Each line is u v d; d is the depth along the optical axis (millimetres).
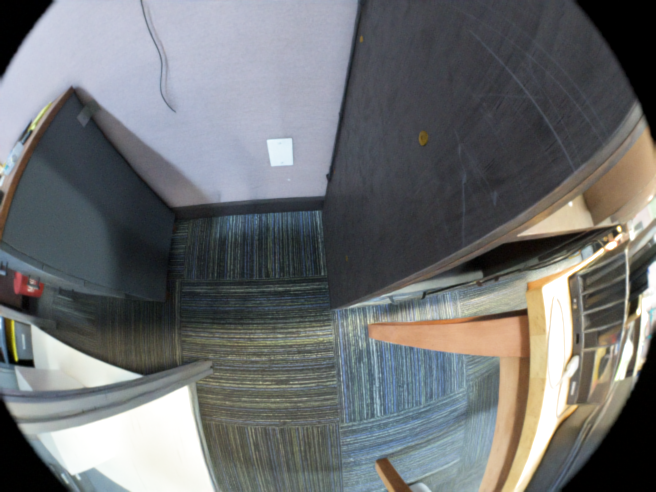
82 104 255
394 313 813
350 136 380
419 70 135
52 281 292
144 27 182
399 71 166
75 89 204
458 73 94
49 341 385
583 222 141
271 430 617
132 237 548
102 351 630
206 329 748
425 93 137
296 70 372
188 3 177
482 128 90
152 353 680
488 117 83
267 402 663
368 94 260
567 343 99
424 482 486
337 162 521
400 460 561
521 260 341
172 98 371
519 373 149
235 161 626
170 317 748
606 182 101
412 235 193
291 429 625
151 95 341
